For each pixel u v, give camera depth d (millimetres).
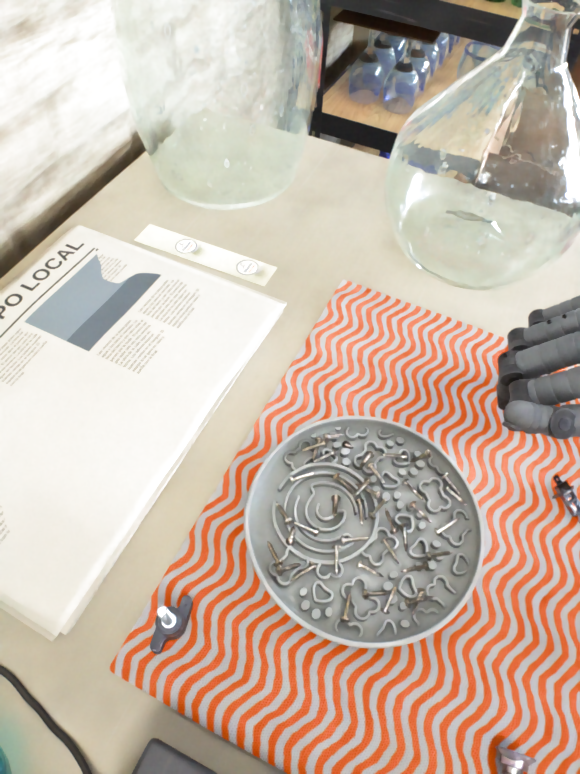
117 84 741
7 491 451
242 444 499
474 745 366
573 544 453
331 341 571
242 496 468
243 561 436
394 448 493
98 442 479
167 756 304
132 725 367
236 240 659
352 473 471
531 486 483
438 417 522
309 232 673
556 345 296
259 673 388
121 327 556
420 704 380
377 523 445
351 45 1536
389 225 687
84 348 538
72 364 527
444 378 549
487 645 404
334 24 1352
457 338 580
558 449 506
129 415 497
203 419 496
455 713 377
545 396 292
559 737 369
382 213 700
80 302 575
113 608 412
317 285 620
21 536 429
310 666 392
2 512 440
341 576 425
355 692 383
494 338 582
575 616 418
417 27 1119
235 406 522
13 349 536
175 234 661
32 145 647
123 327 557
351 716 374
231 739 363
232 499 466
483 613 418
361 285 623
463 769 357
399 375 549
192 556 437
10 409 495
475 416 524
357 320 589
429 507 455
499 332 590
